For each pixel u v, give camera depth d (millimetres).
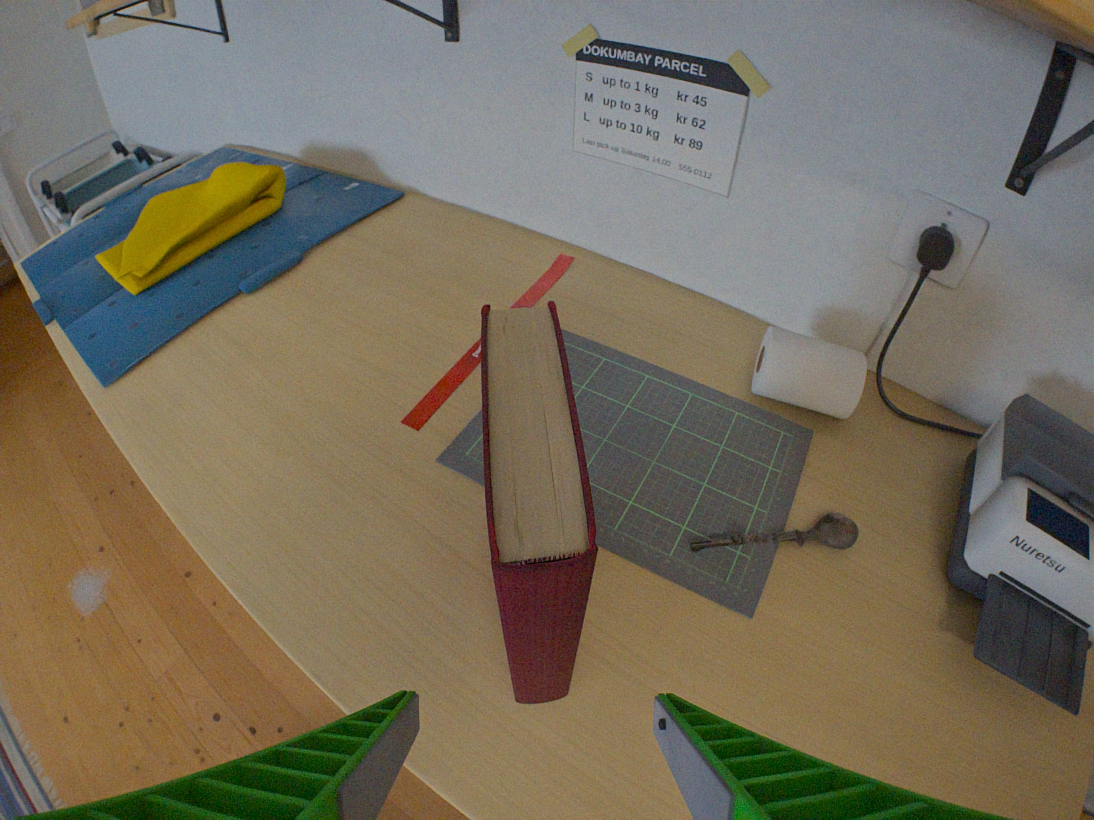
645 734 327
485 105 667
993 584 338
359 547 423
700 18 444
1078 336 384
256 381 554
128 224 837
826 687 341
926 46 337
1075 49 209
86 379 561
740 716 332
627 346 590
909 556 409
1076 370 402
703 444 494
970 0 269
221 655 1153
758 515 441
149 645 1147
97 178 1321
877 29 355
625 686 350
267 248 731
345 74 772
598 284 670
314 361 574
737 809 72
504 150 701
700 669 357
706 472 473
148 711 1030
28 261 784
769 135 485
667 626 380
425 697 344
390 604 391
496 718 335
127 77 1283
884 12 341
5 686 984
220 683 1105
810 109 442
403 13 632
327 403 531
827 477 470
